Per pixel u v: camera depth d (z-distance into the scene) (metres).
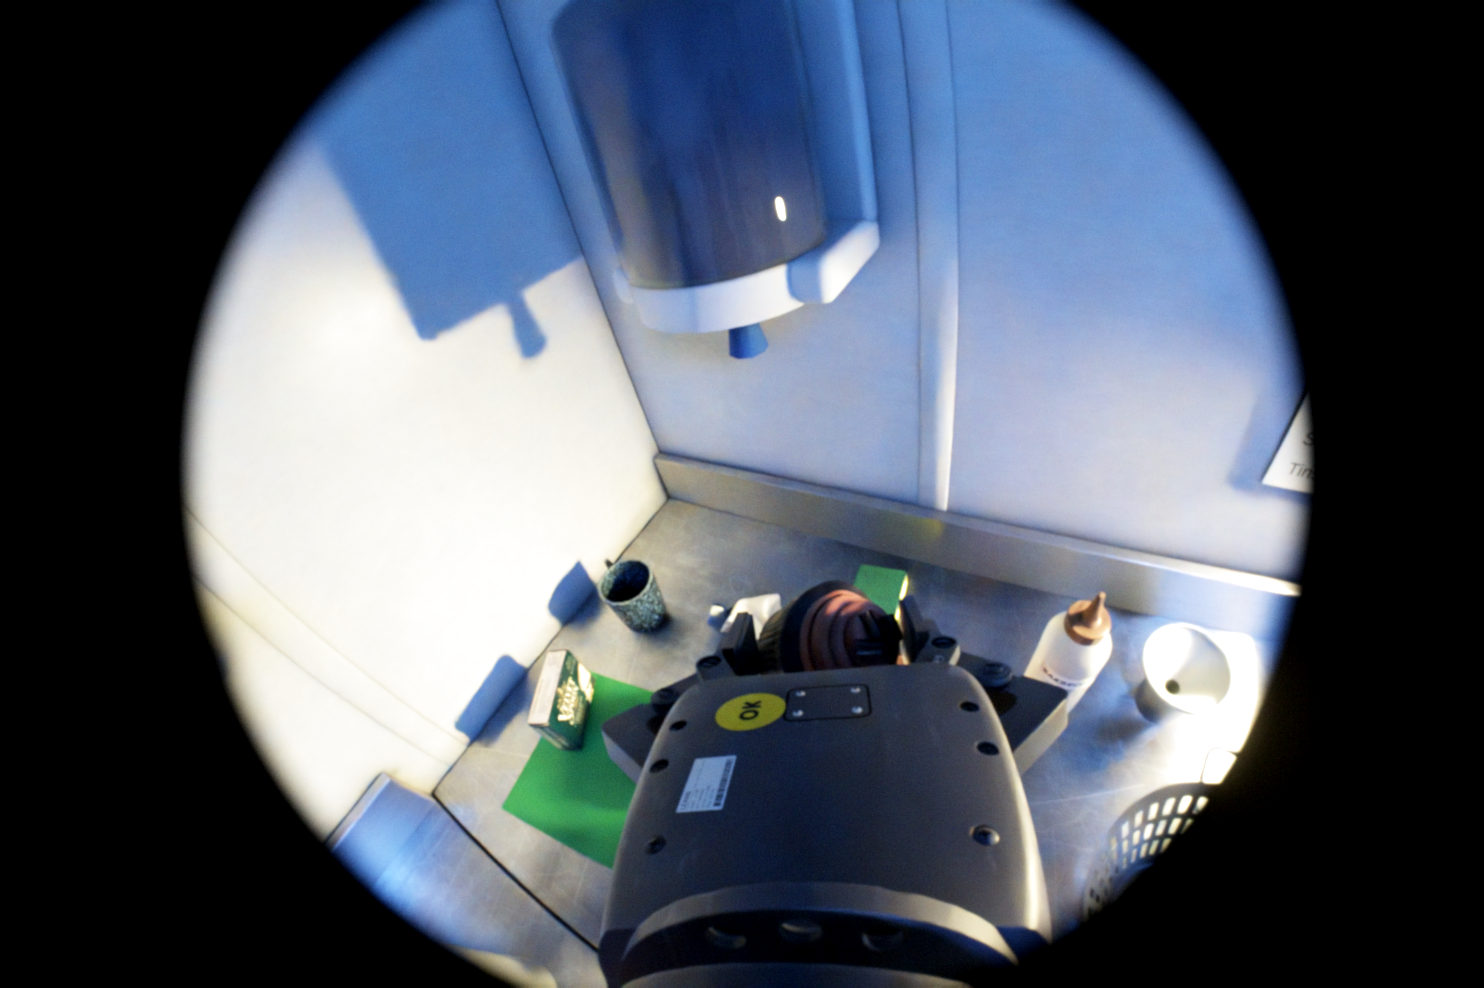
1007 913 0.061
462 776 0.592
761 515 0.852
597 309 0.733
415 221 0.469
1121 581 0.558
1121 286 0.384
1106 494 0.524
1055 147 0.342
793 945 0.059
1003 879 0.068
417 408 0.520
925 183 0.416
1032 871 0.070
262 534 0.385
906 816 0.086
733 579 0.781
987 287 0.454
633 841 0.093
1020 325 0.460
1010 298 0.448
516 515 0.670
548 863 0.491
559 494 0.734
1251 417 0.377
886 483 0.696
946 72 0.343
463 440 0.580
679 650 0.700
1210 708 0.387
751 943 0.060
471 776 0.591
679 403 0.805
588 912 0.443
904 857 0.076
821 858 0.078
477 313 0.564
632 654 0.709
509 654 0.689
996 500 0.616
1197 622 0.527
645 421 0.877
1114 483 0.510
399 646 0.533
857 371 0.598
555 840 0.513
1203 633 0.442
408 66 0.405
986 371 0.512
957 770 0.097
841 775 0.101
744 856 0.082
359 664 0.488
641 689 0.659
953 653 0.164
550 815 0.537
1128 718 0.478
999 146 0.365
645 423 0.878
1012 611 0.629
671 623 0.739
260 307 0.353
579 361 0.723
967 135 0.372
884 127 0.402
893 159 0.418
